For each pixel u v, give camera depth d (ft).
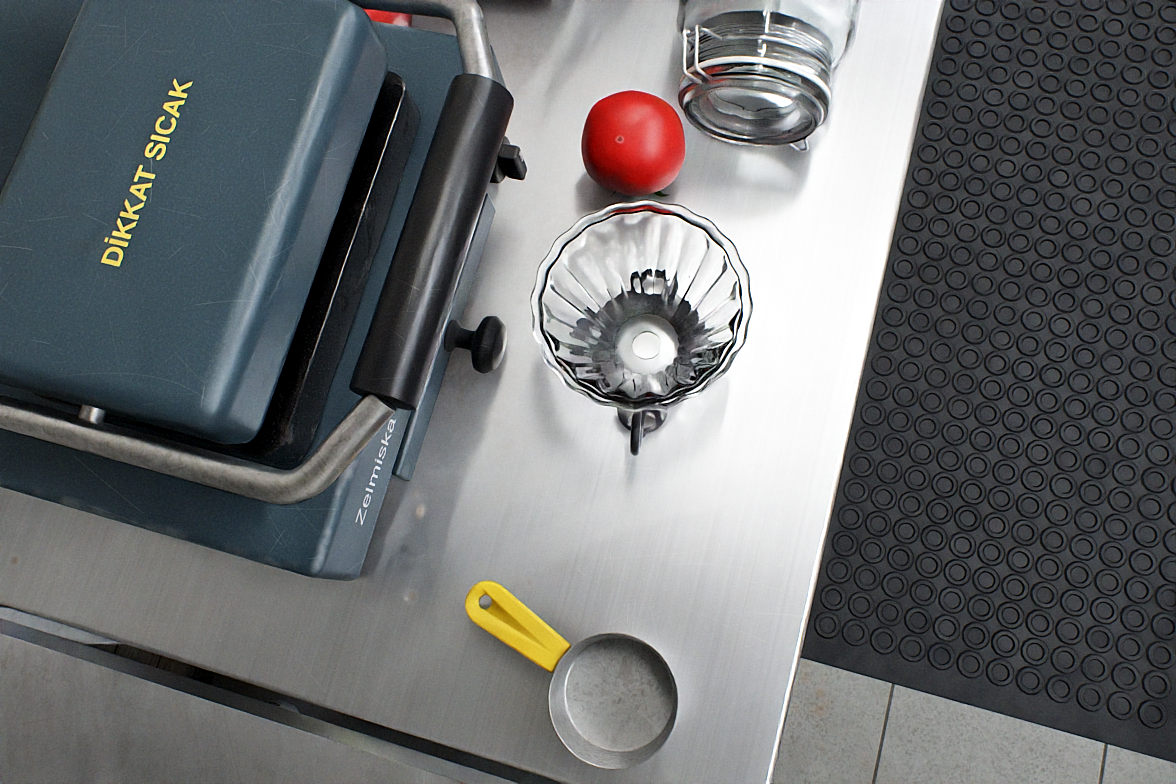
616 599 1.685
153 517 1.463
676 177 1.863
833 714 4.349
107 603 1.792
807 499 1.687
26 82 1.684
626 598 1.683
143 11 1.324
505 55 1.973
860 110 1.852
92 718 1.743
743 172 1.849
